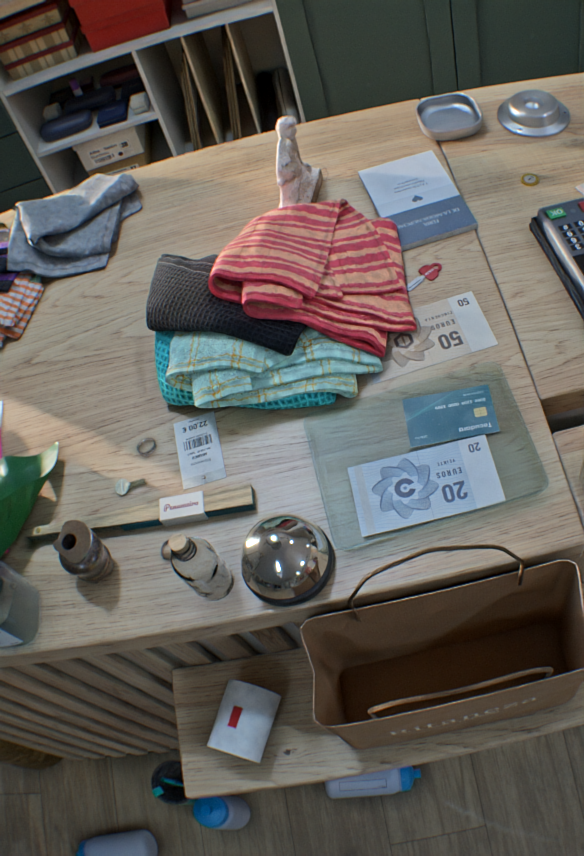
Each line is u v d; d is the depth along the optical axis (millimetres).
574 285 776
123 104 2064
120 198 963
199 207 956
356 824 1344
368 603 675
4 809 1427
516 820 1301
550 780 1332
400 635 746
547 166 903
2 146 1986
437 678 794
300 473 728
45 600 694
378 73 2056
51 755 1440
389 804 1358
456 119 970
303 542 643
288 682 817
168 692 941
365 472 713
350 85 2078
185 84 2046
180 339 768
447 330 790
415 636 760
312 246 809
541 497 677
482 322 789
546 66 2102
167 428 779
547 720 750
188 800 1237
